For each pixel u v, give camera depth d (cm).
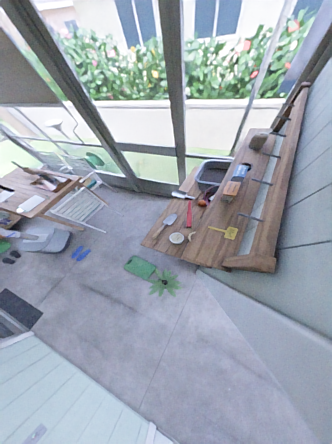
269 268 20.6
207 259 41.7
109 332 134.3
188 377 111.7
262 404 100.0
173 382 111.3
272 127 78.6
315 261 16.3
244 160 63.6
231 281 40.1
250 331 18.2
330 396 8.4
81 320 142.7
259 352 15.1
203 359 116.2
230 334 122.6
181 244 84.2
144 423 100.1
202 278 83.4
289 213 27.0
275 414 97.0
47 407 91.0
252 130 76.1
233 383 107.1
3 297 165.0
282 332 13.6
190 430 97.8
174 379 112.1
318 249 16.7
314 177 24.6
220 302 34.2
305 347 11.0
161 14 54.6
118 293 152.3
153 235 86.8
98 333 134.9
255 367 110.2
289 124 47.9
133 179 198.7
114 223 205.0
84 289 159.1
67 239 192.9
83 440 82.2
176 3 50.7
